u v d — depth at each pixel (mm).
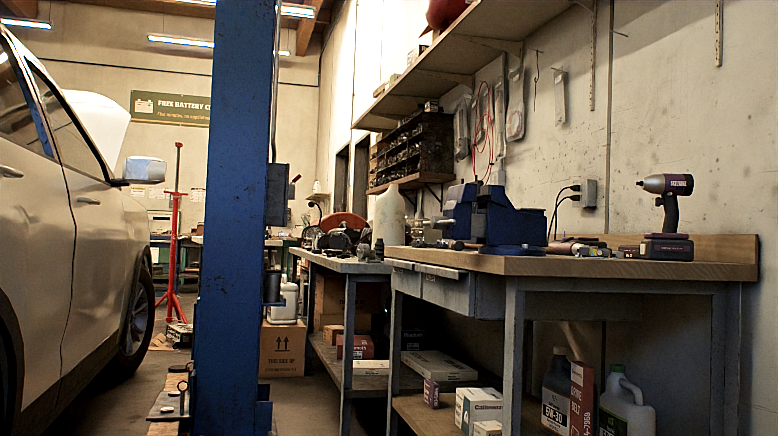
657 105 1954
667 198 1580
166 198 10878
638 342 1989
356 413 3102
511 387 1372
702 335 1716
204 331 2602
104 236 2546
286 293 3921
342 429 2519
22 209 1557
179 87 10994
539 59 2775
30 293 1621
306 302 4739
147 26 10888
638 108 2049
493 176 3110
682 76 1847
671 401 1825
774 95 1519
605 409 1807
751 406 1541
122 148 10722
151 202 10815
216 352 2612
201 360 2595
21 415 1645
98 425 2752
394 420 2488
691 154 1793
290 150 11462
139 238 3587
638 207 2023
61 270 1919
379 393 2562
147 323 3909
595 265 1414
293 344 3852
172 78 10969
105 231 2565
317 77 11633
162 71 10893
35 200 1687
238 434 2624
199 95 11077
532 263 1373
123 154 10723
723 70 1687
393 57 5669
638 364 1984
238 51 2673
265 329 3808
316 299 4249
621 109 2143
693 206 1775
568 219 2458
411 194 4817
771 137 1521
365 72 7039
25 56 2136
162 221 10728
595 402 1941
